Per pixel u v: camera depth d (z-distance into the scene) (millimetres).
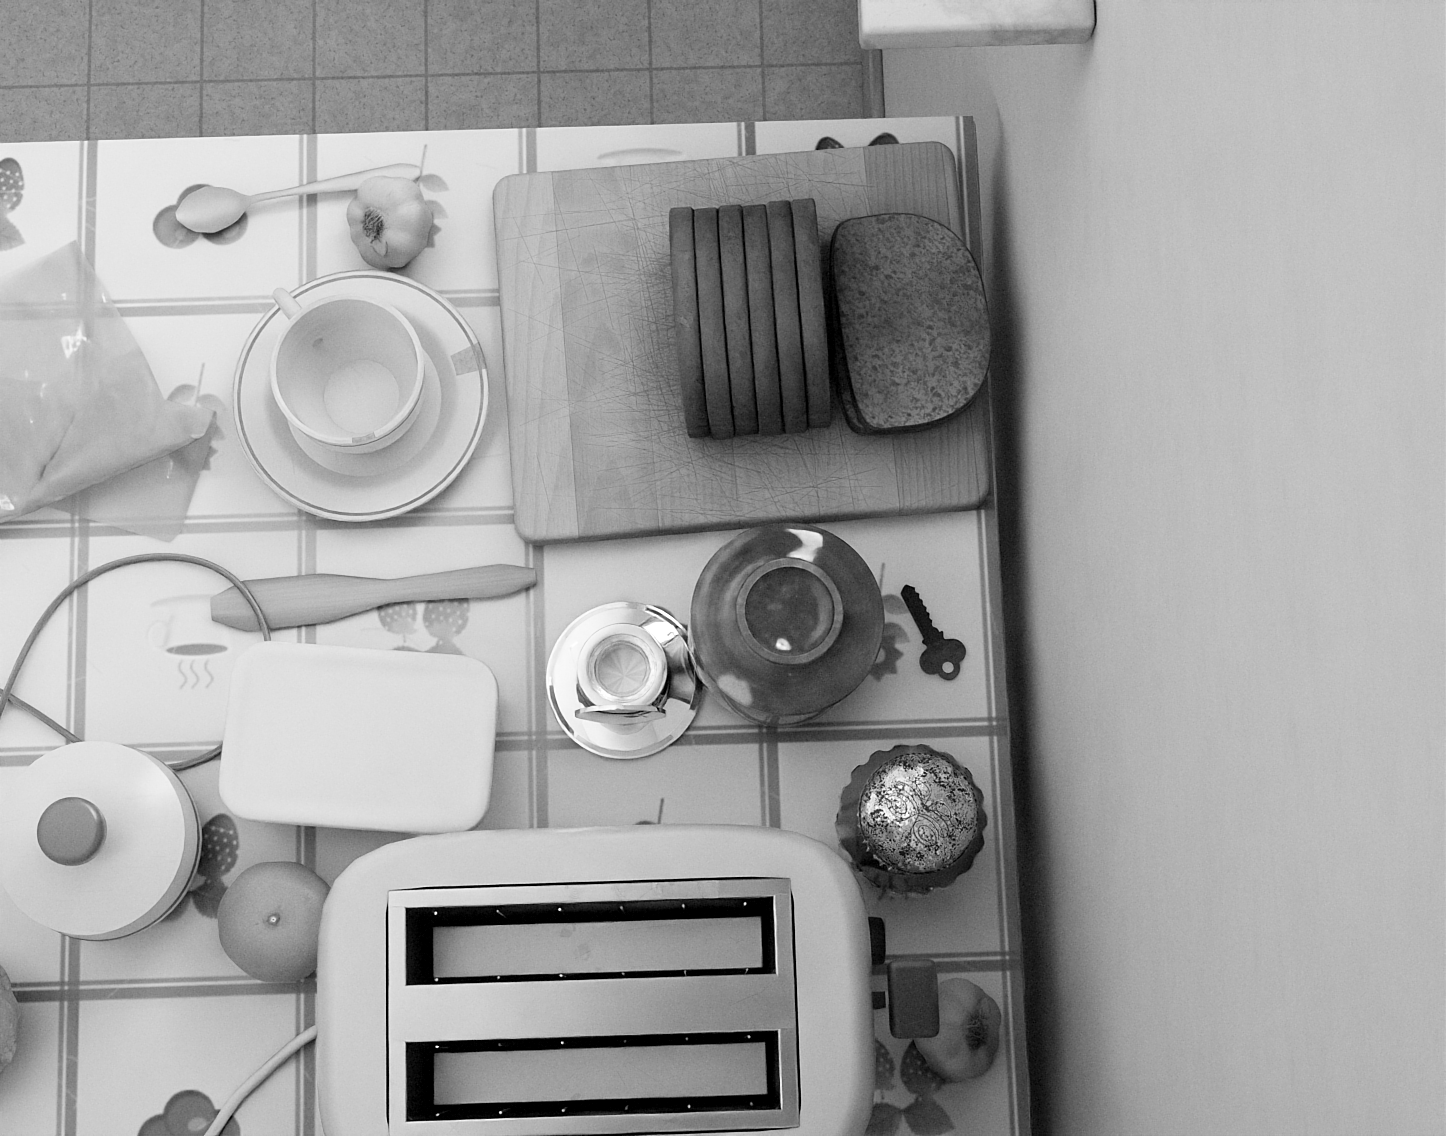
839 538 1161
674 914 1106
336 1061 982
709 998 986
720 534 1216
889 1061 1164
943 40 986
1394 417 586
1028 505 1215
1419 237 562
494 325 1238
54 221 1248
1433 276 553
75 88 2051
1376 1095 619
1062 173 1078
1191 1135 855
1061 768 1132
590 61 2058
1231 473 762
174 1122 1156
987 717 1198
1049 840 1177
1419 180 561
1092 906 1055
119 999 1168
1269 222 704
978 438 1210
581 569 1212
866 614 1152
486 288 1242
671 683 1193
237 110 2047
